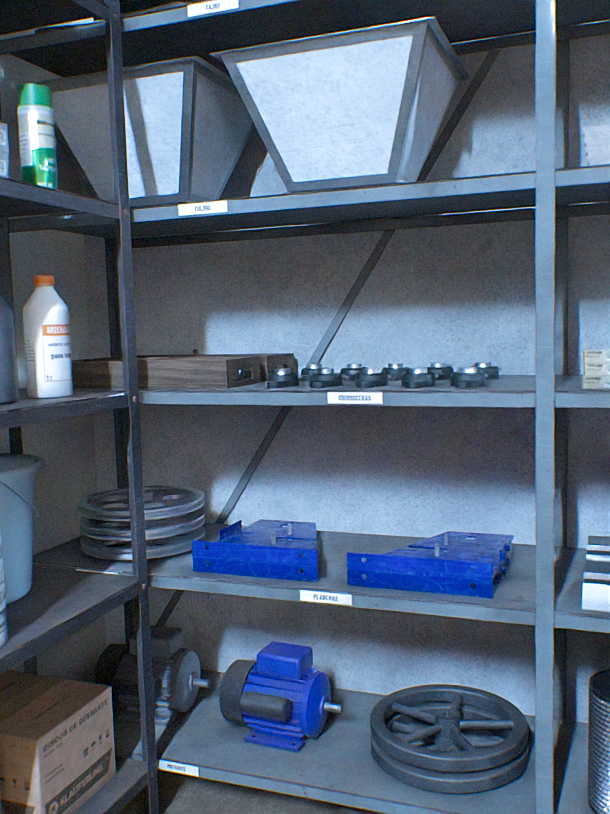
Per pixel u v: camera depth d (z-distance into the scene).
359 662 2.095
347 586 1.623
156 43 1.785
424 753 1.620
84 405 1.518
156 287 2.191
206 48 1.825
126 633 2.292
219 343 2.142
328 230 1.983
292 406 2.086
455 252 1.899
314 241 2.019
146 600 1.722
